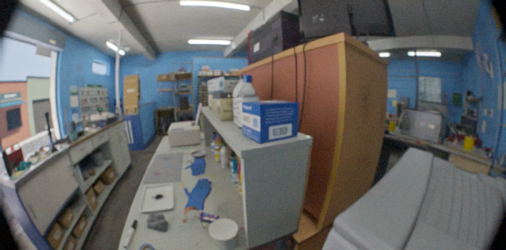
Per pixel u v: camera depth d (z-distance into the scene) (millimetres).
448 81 2137
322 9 545
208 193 632
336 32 546
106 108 3310
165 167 849
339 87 417
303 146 359
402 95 2619
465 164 397
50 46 672
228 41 4168
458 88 1766
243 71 1148
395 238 75
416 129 1001
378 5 371
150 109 3978
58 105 1235
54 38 698
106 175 1402
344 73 391
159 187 636
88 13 1021
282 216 383
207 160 994
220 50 5221
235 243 356
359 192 591
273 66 759
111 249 640
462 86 1581
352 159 481
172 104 4980
